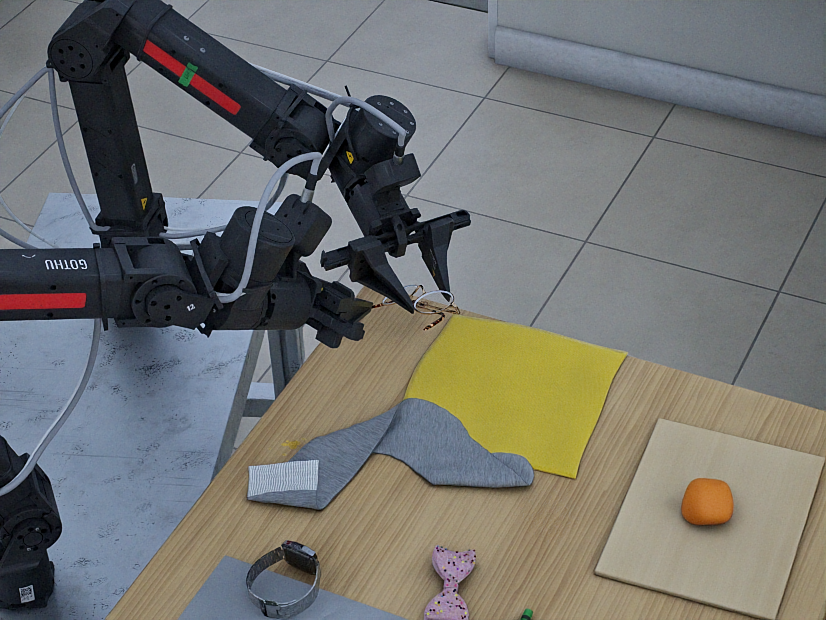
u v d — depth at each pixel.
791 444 1.783
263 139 1.913
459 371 1.881
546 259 2.924
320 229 1.688
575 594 1.643
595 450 1.786
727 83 3.185
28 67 3.433
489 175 3.109
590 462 1.773
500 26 3.345
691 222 2.986
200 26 3.528
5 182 3.144
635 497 1.726
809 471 1.745
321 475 1.768
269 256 1.617
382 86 3.339
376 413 1.838
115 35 1.876
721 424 1.808
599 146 3.165
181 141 3.222
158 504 1.894
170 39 1.864
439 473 1.755
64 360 2.077
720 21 3.129
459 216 1.921
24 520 1.717
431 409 1.831
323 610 1.637
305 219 1.683
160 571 1.682
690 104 3.245
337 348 1.918
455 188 3.083
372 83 3.348
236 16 3.553
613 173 3.101
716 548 1.672
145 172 2.041
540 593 1.645
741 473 1.746
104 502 1.899
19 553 1.726
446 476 1.750
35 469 1.743
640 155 3.139
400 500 1.742
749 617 1.615
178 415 1.999
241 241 1.612
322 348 1.919
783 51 3.109
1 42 3.508
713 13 3.126
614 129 3.204
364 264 1.870
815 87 3.125
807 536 1.688
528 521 1.715
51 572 1.800
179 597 1.657
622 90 3.293
